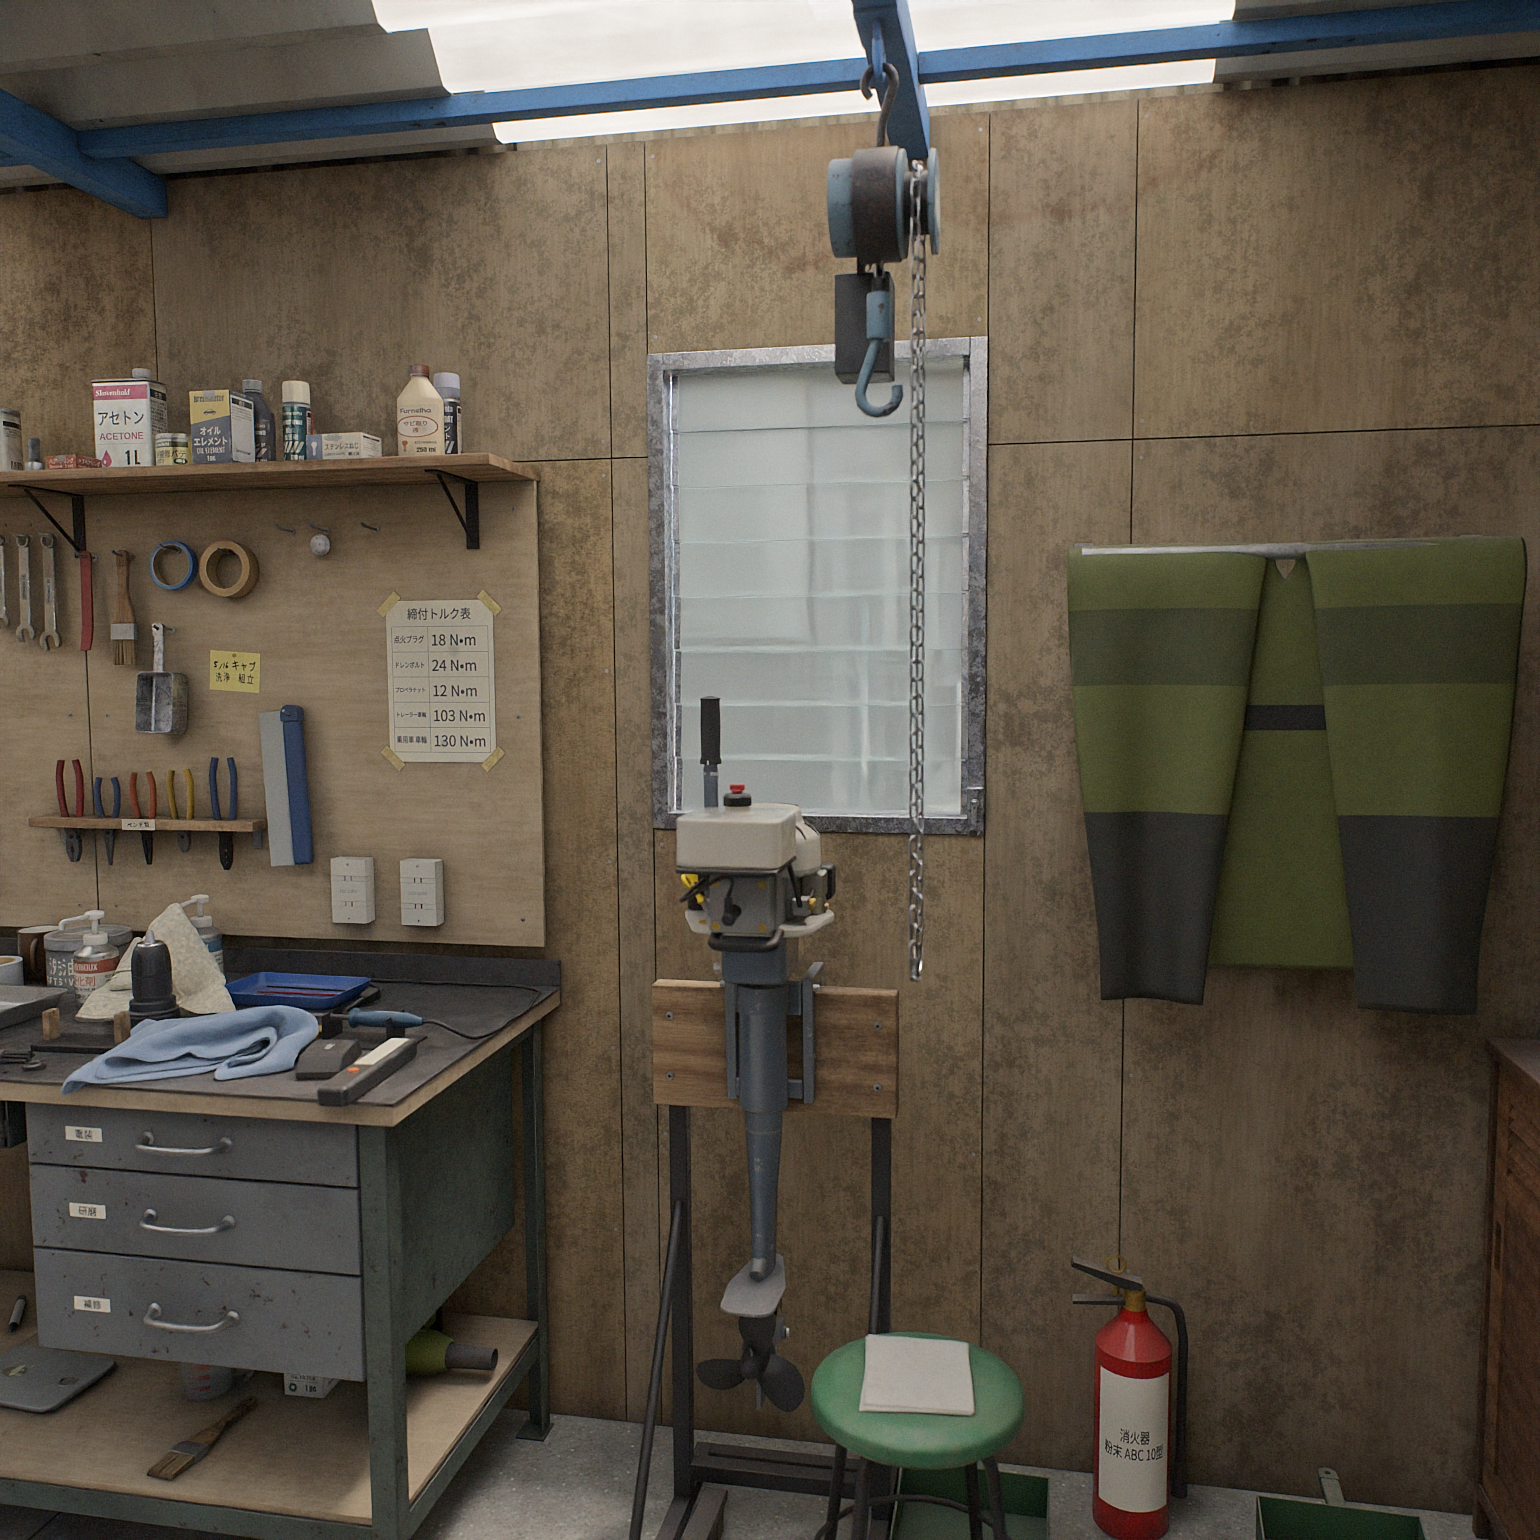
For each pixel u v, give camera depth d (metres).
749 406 2.334
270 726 2.442
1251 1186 2.237
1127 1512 2.139
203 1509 1.947
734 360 2.286
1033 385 2.199
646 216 2.301
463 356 2.386
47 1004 2.253
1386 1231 2.201
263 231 2.441
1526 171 2.032
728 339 2.291
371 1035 2.108
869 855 2.317
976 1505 1.954
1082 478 2.196
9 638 2.565
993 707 2.255
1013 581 2.231
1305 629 2.036
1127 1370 2.121
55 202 2.518
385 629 2.412
